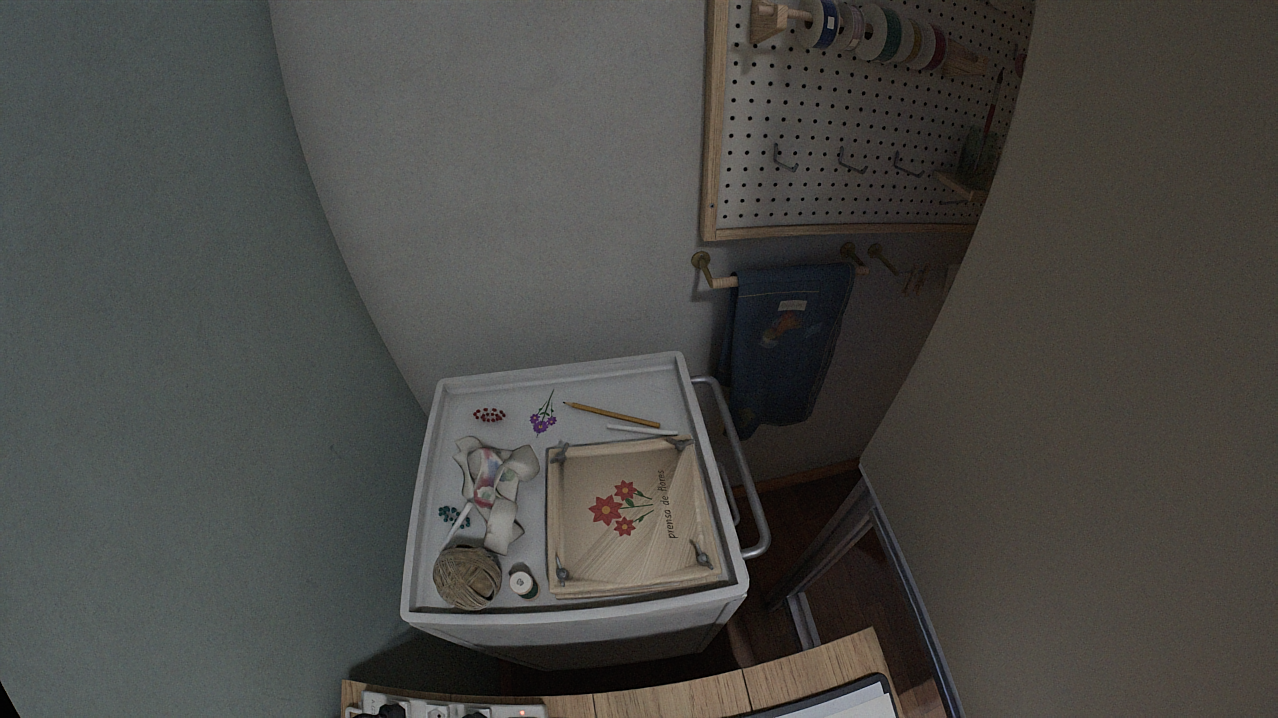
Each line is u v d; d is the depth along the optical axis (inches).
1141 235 5.51
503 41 16.20
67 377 3.21
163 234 7.61
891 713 11.78
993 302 11.15
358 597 16.78
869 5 14.57
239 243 12.20
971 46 17.82
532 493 19.93
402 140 18.11
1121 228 6.07
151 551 5.26
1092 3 4.53
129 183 5.51
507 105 18.42
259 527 11.28
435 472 20.41
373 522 20.77
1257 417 2.36
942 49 14.88
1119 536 5.96
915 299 33.38
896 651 34.75
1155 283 5.29
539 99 18.59
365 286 23.18
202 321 9.93
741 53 17.82
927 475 15.05
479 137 19.17
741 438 34.40
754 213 24.28
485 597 14.69
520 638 17.71
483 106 18.15
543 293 26.52
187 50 6.53
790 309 26.80
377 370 24.98
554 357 30.37
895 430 17.35
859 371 38.71
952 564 13.04
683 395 24.67
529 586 15.13
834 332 28.92
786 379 31.48
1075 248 7.68
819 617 39.19
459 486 19.93
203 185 9.51
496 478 17.79
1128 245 5.95
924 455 15.27
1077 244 7.59
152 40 4.48
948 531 13.51
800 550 45.64
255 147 12.54
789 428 43.01
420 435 30.30
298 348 16.59
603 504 17.65
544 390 25.05
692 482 18.53
